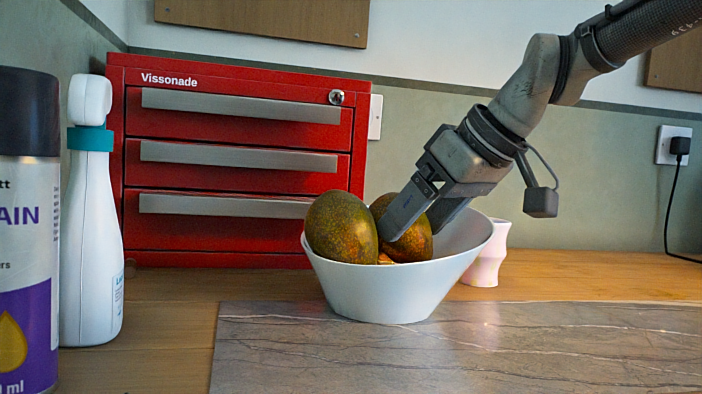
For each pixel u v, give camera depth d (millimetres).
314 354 397
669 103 1067
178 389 326
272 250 672
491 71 959
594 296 658
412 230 530
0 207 275
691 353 464
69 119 361
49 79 288
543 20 973
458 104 951
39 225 290
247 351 393
